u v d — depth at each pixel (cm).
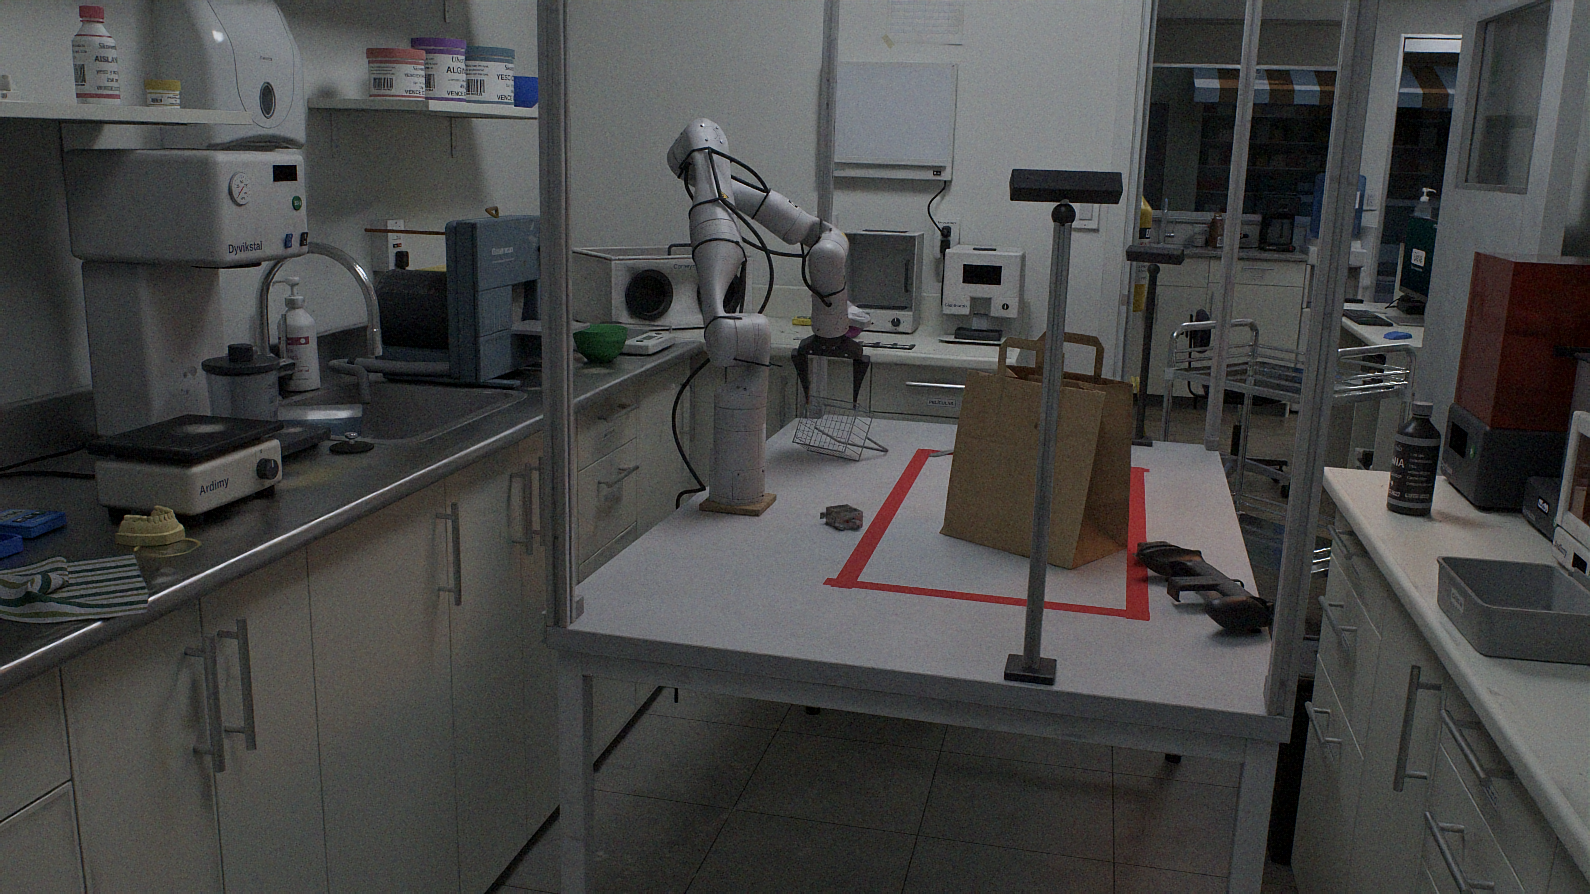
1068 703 154.8
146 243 182.3
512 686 238.5
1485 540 190.5
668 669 168.3
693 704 327.4
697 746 304.6
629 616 174.7
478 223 248.9
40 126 192.6
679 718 319.2
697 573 193.0
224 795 157.2
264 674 163.5
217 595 153.2
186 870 151.2
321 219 265.9
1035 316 366.3
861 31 360.2
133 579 141.6
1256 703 152.4
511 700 238.5
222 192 179.3
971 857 259.9
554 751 261.0
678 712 322.5
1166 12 739.7
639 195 384.5
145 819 143.6
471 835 226.1
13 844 125.1
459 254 250.4
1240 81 270.0
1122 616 180.1
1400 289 550.6
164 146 218.0
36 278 194.3
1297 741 252.4
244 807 161.4
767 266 380.5
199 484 161.3
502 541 229.6
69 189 183.3
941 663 161.8
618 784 285.3
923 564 200.4
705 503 226.0
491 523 224.7
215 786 155.7
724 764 296.1
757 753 302.0
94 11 177.7
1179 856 262.2
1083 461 199.3
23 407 189.4
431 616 205.9
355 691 185.2
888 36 358.8
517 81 306.5
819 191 296.9
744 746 305.3
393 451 204.0
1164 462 272.3
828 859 257.6
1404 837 171.9
